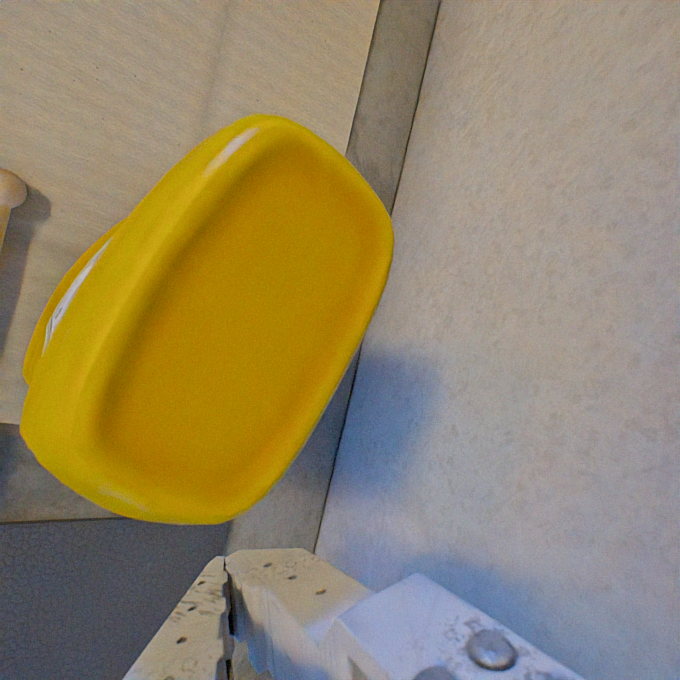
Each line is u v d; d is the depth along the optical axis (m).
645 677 0.135
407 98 0.276
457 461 0.198
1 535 0.188
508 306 0.195
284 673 0.105
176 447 0.075
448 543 0.193
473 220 0.223
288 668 0.102
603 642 0.144
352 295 0.090
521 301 0.191
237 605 0.118
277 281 0.082
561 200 0.187
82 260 0.155
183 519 0.078
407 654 0.069
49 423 0.069
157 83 0.207
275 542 0.249
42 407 0.071
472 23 0.258
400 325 0.248
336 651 0.079
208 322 0.077
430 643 0.071
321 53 0.244
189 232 0.074
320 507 0.262
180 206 0.074
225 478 0.080
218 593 0.110
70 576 0.200
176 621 0.102
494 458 0.184
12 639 0.193
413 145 0.276
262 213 0.080
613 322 0.160
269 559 0.121
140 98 0.204
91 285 0.077
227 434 0.079
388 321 0.257
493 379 0.193
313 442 0.257
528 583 0.164
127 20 0.201
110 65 0.198
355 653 0.074
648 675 0.134
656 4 0.178
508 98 0.224
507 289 0.198
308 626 0.092
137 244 0.073
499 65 0.234
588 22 0.199
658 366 0.147
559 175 0.191
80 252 0.196
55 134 0.190
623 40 0.184
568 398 0.166
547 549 0.161
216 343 0.078
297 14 0.237
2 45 0.182
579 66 0.197
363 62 0.257
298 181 0.083
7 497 0.192
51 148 0.190
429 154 0.262
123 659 0.213
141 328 0.071
